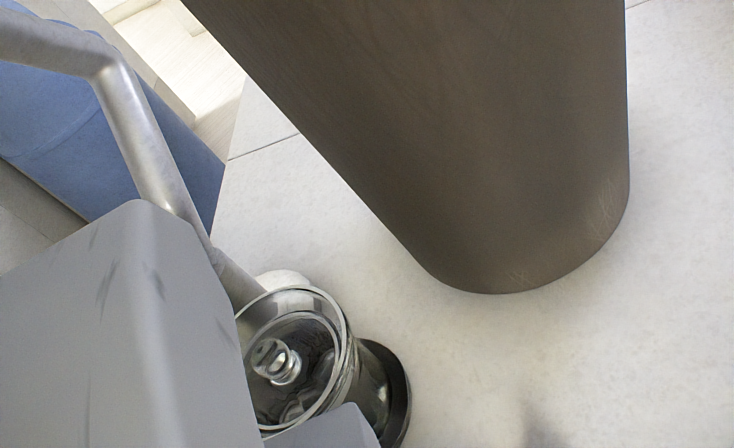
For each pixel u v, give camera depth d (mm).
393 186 332
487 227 347
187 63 3434
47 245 2084
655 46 488
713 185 397
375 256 497
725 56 451
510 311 412
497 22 232
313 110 297
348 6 224
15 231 1989
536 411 366
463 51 240
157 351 95
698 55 463
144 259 113
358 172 339
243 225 601
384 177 327
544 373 377
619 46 296
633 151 441
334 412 186
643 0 525
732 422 317
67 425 94
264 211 598
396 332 445
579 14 249
